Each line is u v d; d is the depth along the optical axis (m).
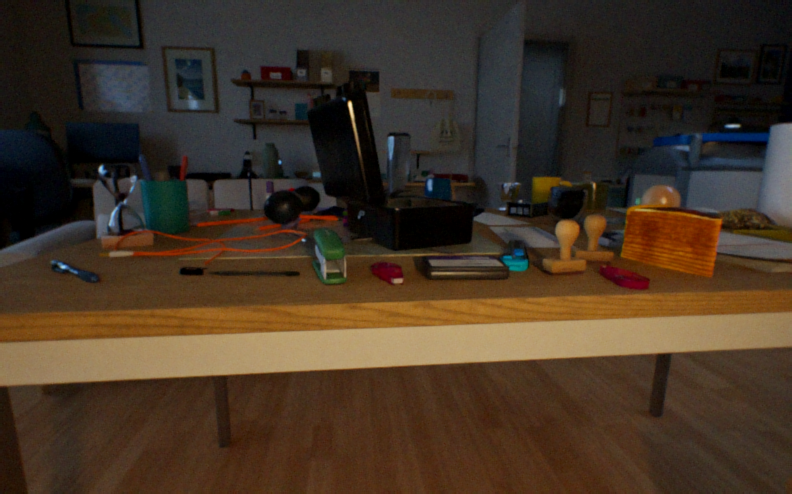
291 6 3.465
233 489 1.084
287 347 0.449
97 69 3.384
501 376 1.673
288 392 1.544
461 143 3.782
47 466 1.161
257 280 0.470
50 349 0.420
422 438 1.292
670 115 4.002
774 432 1.334
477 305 0.410
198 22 3.406
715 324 0.508
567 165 4.016
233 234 0.758
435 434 1.311
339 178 0.657
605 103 3.932
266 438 1.286
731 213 0.885
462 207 0.656
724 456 1.222
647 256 0.565
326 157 0.688
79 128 3.229
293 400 1.492
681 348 0.509
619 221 0.982
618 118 3.986
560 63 5.643
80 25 3.303
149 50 3.403
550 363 1.786
